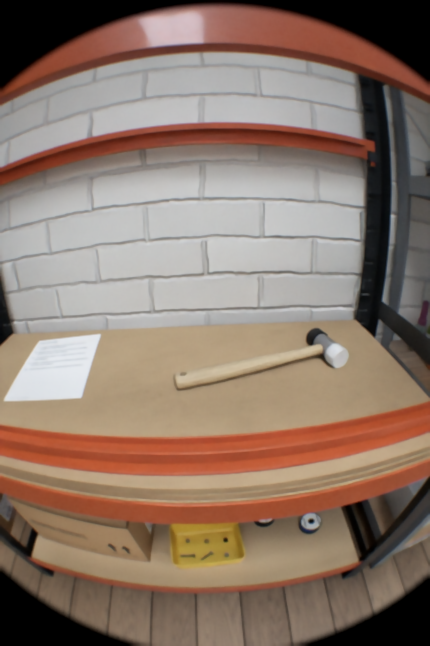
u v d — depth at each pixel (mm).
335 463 277
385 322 546
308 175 508
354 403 365
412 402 349
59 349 515
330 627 368
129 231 543
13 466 254
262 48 108
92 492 265
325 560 485
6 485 262
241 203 531
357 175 505
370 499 642
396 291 573
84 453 276
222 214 539
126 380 430
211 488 261
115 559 497
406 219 494
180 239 556
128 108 430
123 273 578
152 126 432
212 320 632
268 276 596
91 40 92
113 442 307
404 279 607
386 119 395
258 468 278
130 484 261
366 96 395
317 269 593
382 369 433
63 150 420
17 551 408
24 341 548
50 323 615
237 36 101
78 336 567
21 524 623
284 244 568
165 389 411
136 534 459
